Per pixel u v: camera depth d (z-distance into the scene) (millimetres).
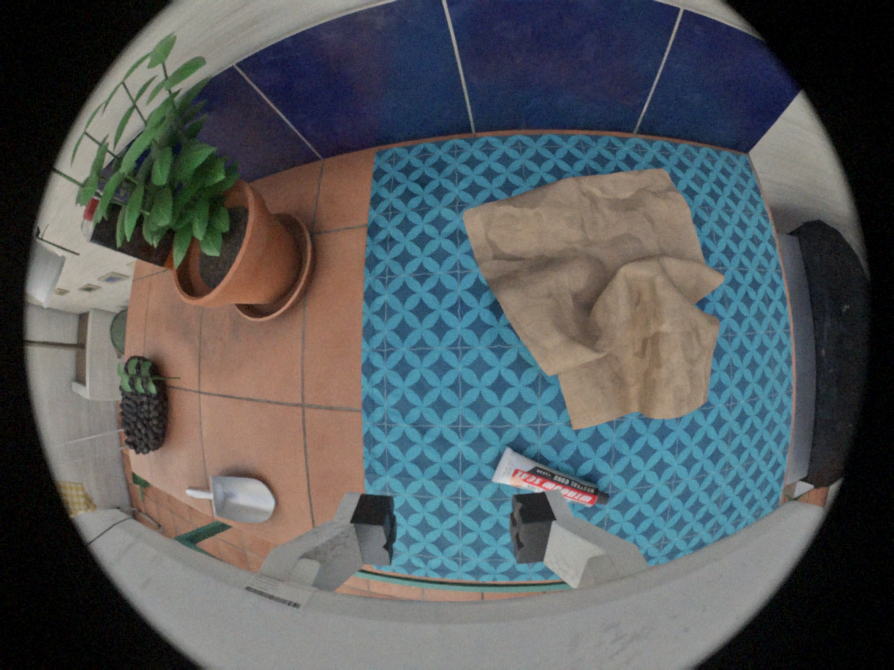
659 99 247
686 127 278
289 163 383
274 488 339
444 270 335
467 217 336
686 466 260
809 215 375
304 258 363
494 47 220
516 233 323
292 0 151
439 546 296
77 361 1242
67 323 1180
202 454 368
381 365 333
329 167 384
